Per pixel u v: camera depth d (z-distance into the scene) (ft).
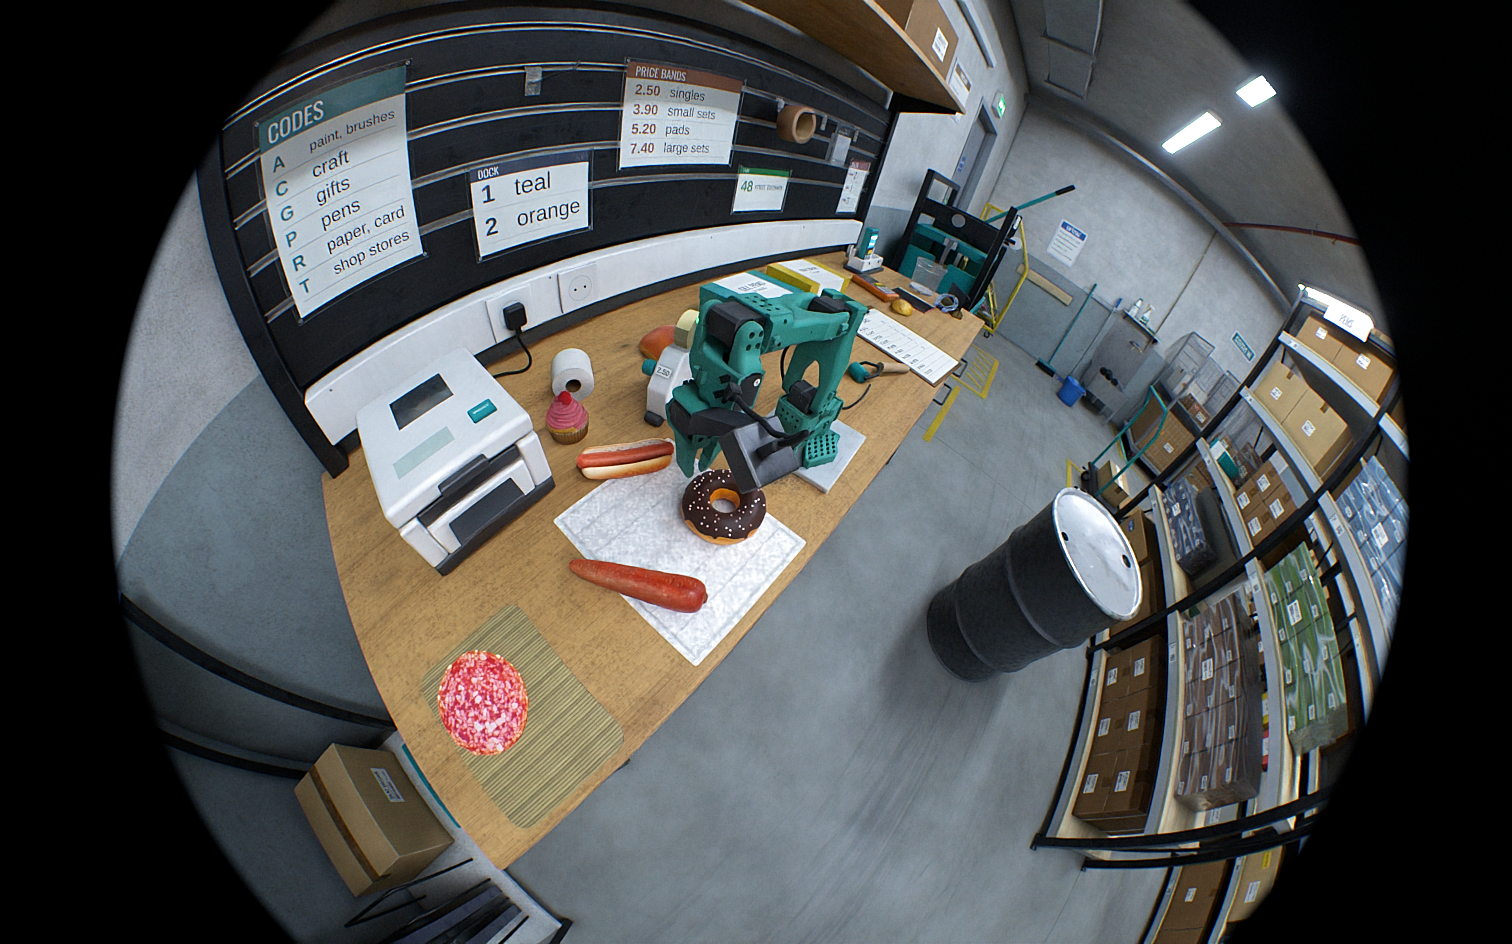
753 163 2.293
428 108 0.581
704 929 1.967
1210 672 1.932
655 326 2.371
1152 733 2.305
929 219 6.504
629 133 1.454
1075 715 3.861
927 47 1.381
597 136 1.340
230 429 0.519
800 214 3.202
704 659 1.184
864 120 2.689
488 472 1.092
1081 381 11.076
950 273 5.238
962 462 6.818
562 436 1.558
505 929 1.286
